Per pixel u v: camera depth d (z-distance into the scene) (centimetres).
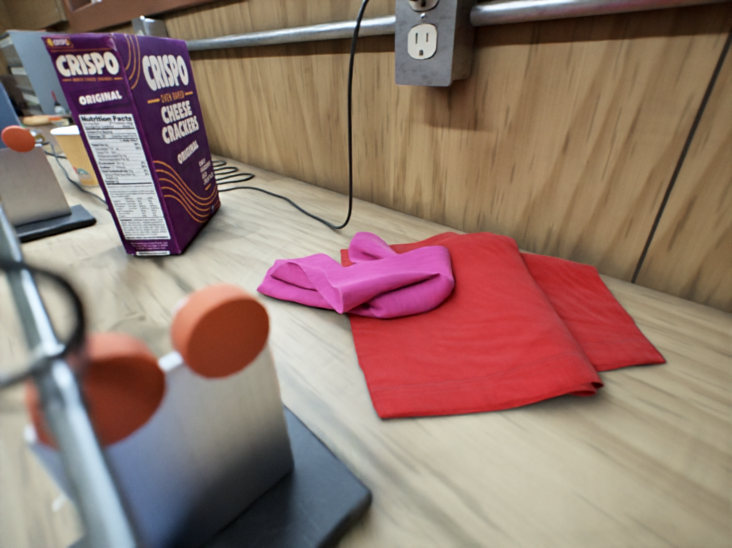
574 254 37.3
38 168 47.4
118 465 11.6
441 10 33.2
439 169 45.0
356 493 17.3
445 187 45.4
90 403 6.9
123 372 9.4
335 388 24.4
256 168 75.2
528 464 19.5
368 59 46.6
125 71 32.7
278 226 48.5
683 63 27.0
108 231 48.7
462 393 23.3
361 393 23.9
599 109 31.5
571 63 31.7
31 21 167.3
